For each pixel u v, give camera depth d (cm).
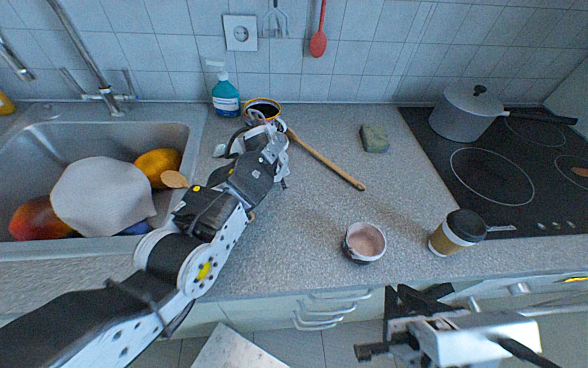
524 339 19.3
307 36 66.6
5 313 38.5
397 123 78.5
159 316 22.3
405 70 77.1
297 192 57.8
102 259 44.8
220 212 28.4
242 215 31.6
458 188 61.3
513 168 67.5
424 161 67.8
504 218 56.2
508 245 52.4
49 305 19.1
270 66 72.1
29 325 17.3
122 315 19.6
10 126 65.1
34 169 67.4
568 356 87.4
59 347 16.1
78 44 56.6
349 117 78.9
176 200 53.8
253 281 44.1
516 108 88.5
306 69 73.8
